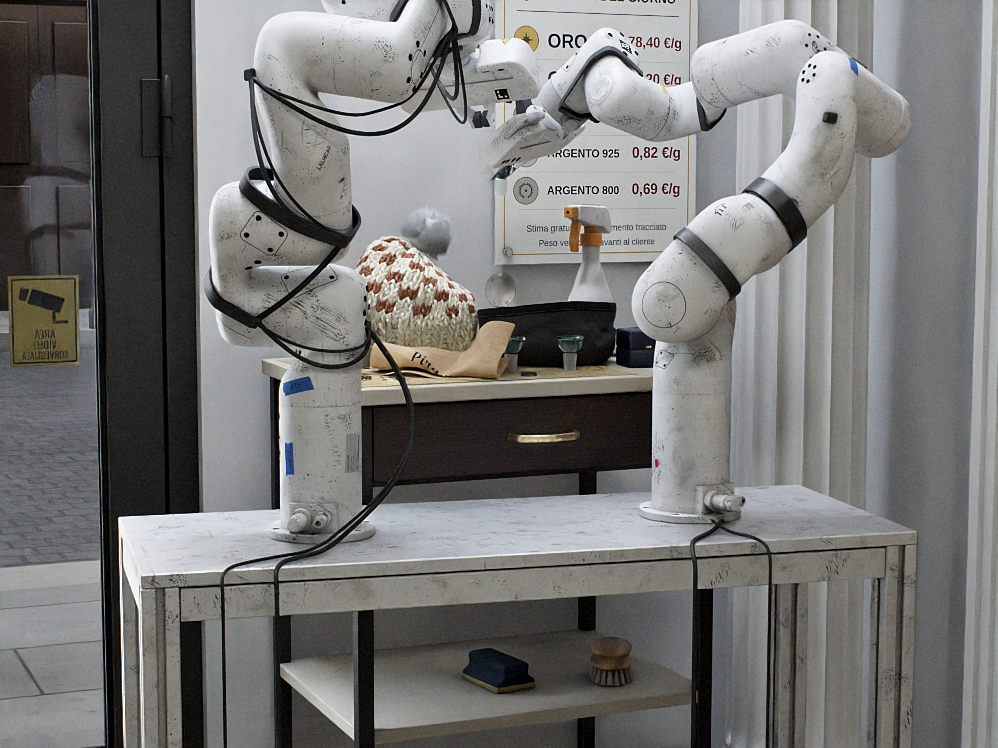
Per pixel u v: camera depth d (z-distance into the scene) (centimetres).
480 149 250.9
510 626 297.0
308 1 273.5
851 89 213.9
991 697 281.4
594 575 209.9
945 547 294.6
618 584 210.8
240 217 204.0
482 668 266.0
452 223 286.0
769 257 214.5
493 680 262.2
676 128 248.2
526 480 295.5
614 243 295.5
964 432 288.9
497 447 246.9
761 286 277.4
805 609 250.3
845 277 276.1
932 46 292.1
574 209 274.9
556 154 290.0
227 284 207.7
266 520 226.2
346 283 211.6
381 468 240.7
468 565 205.6
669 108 246.9
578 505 236.5
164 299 272.7
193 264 273.0
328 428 212.2
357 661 242.0
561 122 252.2
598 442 252.7
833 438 278.2
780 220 217.5
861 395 280.7
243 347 275.0
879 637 221.6
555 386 247.5
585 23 289.6
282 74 197.9
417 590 204.5
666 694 261.0
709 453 225.1
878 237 307.8
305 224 198.2
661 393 226.0
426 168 283.4
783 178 217.6
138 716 228.4
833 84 213.6
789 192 217.2
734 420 286.6
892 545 219.4
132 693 227.2
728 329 226.5
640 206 296.7
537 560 207.7
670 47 295.9
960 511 290.7
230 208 204.3
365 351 213.8
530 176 288.6
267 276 211.5
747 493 245.3
